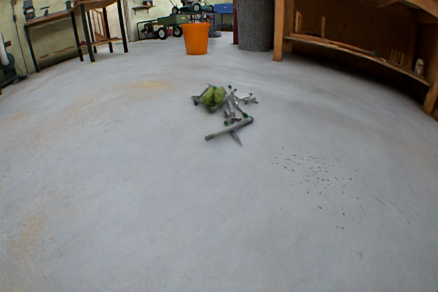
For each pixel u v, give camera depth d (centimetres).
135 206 28.8
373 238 13.3
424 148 20.1
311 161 32.4
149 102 66.2
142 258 20.7
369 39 87.4
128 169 36.9
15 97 110.6
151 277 18.2
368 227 15.4
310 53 142.5
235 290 15.5
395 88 70.3
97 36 495.6
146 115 57.4
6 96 124.2
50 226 24.2
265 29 140.0
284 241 19.8
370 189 21.3
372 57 66.6
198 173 34.5
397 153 25.1
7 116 75.1
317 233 19.1
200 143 42.7
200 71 97.6
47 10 194.9
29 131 56.1
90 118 59.6
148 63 130.2
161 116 55.9
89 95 81.6
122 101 69.8
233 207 26.9
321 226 19.8
